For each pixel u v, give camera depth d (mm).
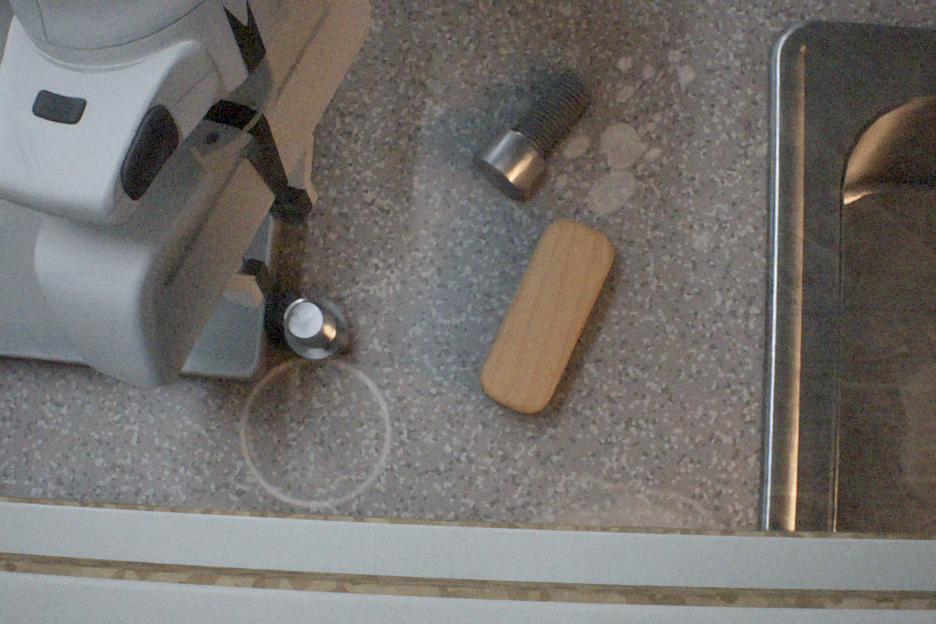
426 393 829
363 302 833
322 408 829
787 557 445
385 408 829
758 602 197
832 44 838
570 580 445
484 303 833
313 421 829
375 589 198
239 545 446
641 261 834
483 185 837
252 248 832
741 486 824
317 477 827
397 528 446
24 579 198
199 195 611
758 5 843
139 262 596
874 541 445
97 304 607
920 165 966
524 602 197
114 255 599
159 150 571
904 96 837
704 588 211
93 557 446
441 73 842
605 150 838
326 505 825
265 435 828
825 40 838
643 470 825
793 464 822
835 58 839
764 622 196
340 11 695
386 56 843
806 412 825
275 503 826
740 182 836
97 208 553
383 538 446
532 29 843
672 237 834
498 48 843
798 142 834
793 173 833
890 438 995
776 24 843
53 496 827
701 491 824
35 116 565
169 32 552
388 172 838
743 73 841
